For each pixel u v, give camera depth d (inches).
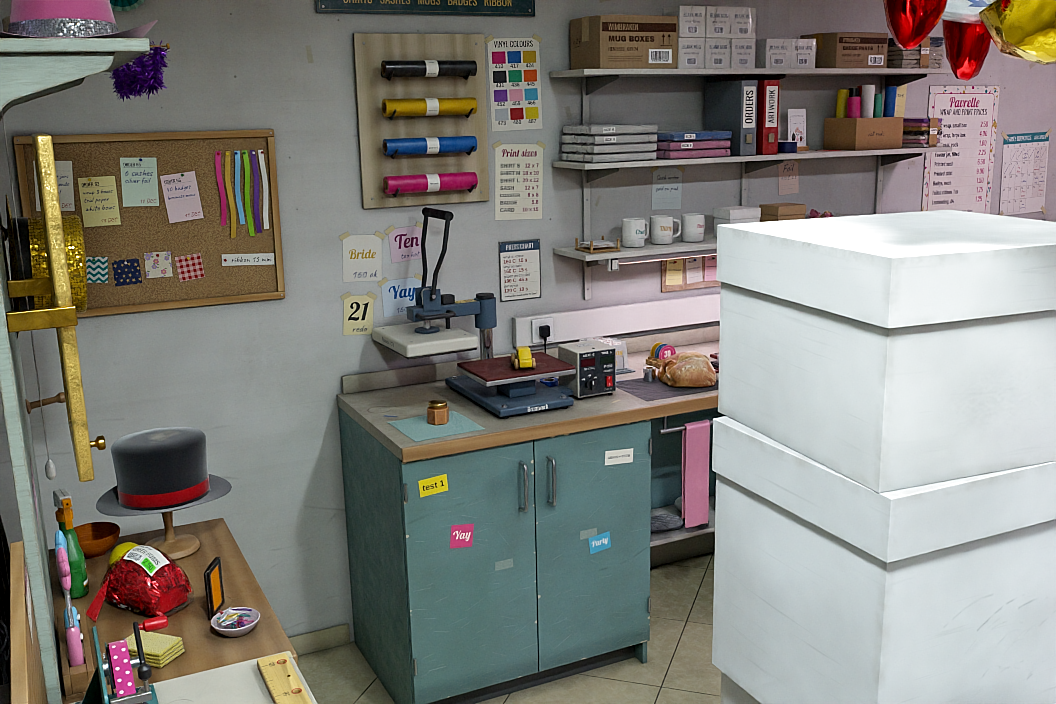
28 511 64.15
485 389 128.72
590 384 126.93
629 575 129.13
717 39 140.31
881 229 38.89
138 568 79.59
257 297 125.62
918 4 28.62
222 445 127.99
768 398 39.54
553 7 135.93
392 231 132.21
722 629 43.88
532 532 121.41
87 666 69.14
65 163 113.47
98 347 119.20
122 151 115.85
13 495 118.25
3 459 117.00
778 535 39.45
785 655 39.91
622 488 125.94
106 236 116.89
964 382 34.13
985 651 37.13
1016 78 176.60
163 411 123.96
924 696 36.24
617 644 130.50
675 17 133.73
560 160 140.89
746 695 43.39
